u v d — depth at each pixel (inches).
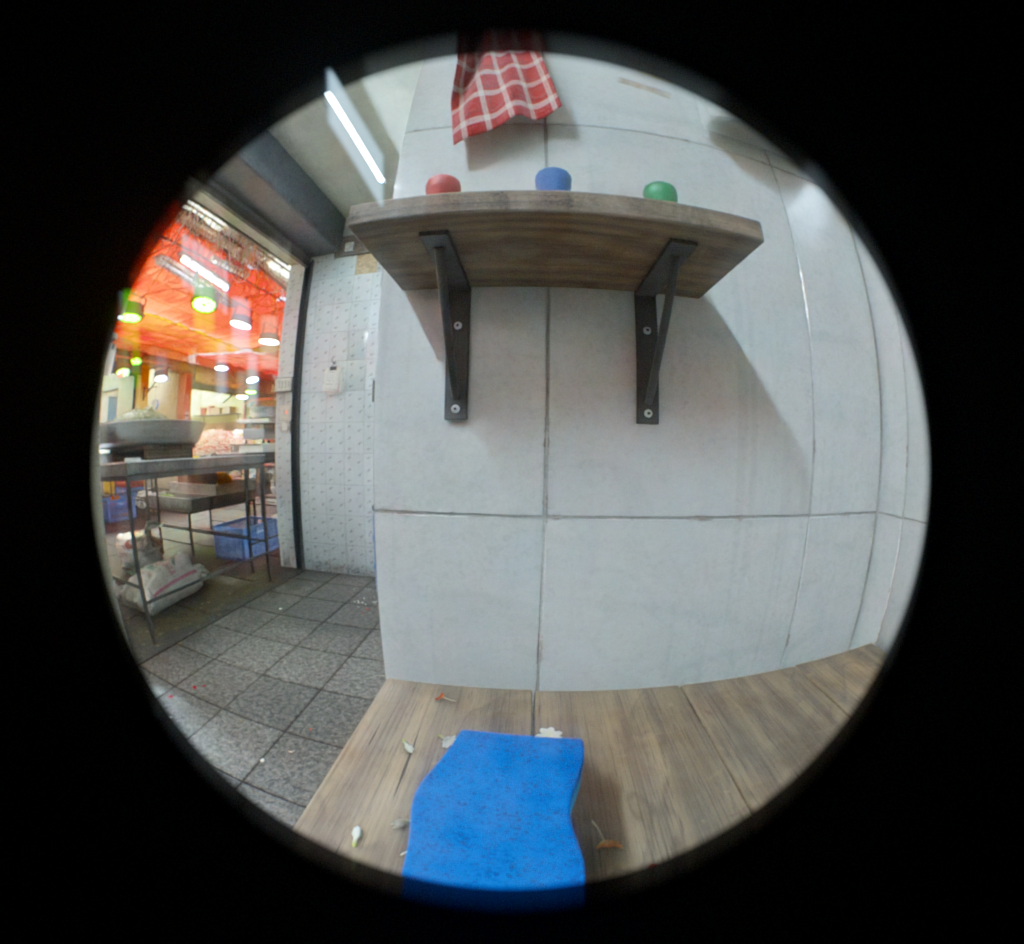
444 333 12.36
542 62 11.85
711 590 14.52
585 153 13.56
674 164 13.36
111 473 48.13
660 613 14.68
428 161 13.91
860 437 13.72
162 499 106.95
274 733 39.00
